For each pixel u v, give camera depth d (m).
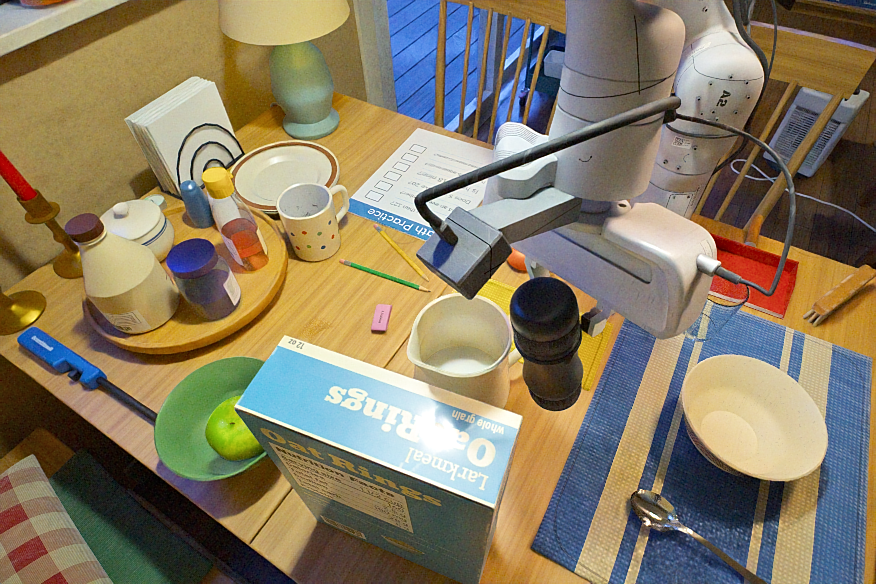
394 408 0.361
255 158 0.985
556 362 0.435
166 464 0.558
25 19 0.741
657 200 0.735
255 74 1.164
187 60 1.009
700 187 0.710
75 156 0.900
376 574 0.553
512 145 0.364
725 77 0.580
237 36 0.851
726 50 0.579
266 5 0.812
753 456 0.619
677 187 0.706
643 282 0.358
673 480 0.610
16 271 0.891
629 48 0.290
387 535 0.501
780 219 1.958
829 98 1.864
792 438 0.603
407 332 0.751
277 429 0.362
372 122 1.093
